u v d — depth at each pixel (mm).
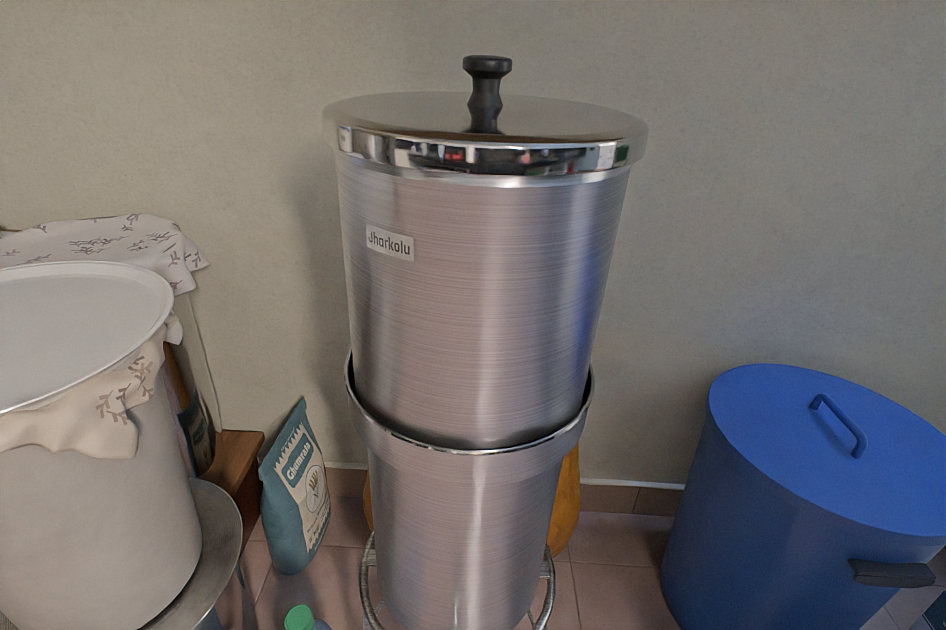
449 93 465
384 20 658
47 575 453
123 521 481
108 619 516
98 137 752
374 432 434
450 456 404
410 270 339
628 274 827
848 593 661
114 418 409
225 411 1023
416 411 401
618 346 900
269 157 756
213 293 882
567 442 446
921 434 728
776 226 775
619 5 638
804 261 802
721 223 777
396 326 369
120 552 490
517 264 327
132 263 637
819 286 824
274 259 843
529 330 357
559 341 378
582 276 359
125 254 676
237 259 846
